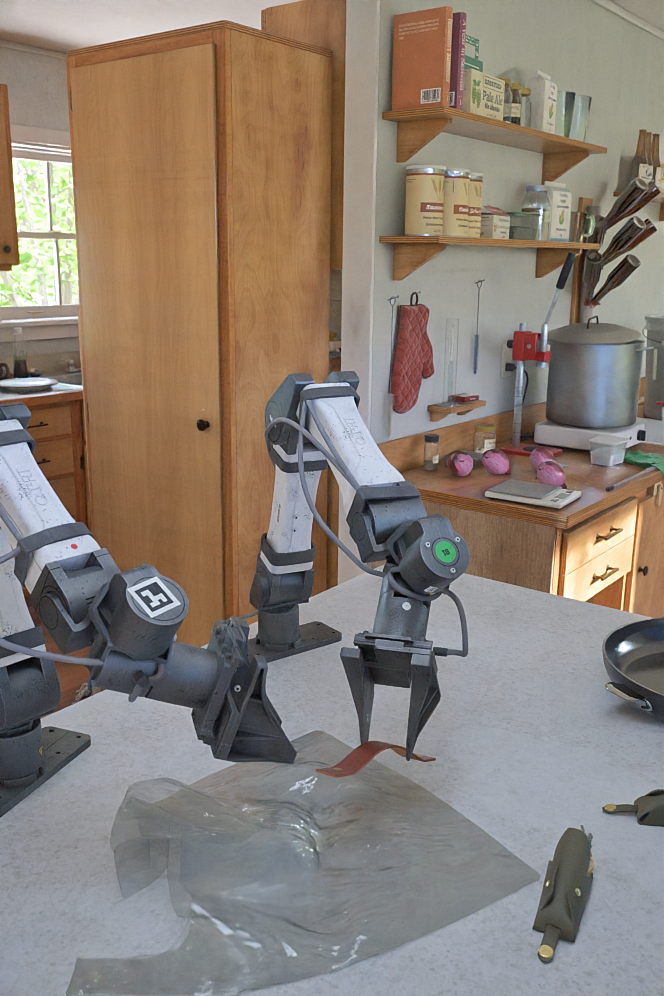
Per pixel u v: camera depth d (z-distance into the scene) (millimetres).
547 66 3051
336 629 1481
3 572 987
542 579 2358
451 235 2491
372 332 2522
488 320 3019
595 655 1397
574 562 2397
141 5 3459
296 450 1230
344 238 2507
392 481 1055
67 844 932
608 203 3620
